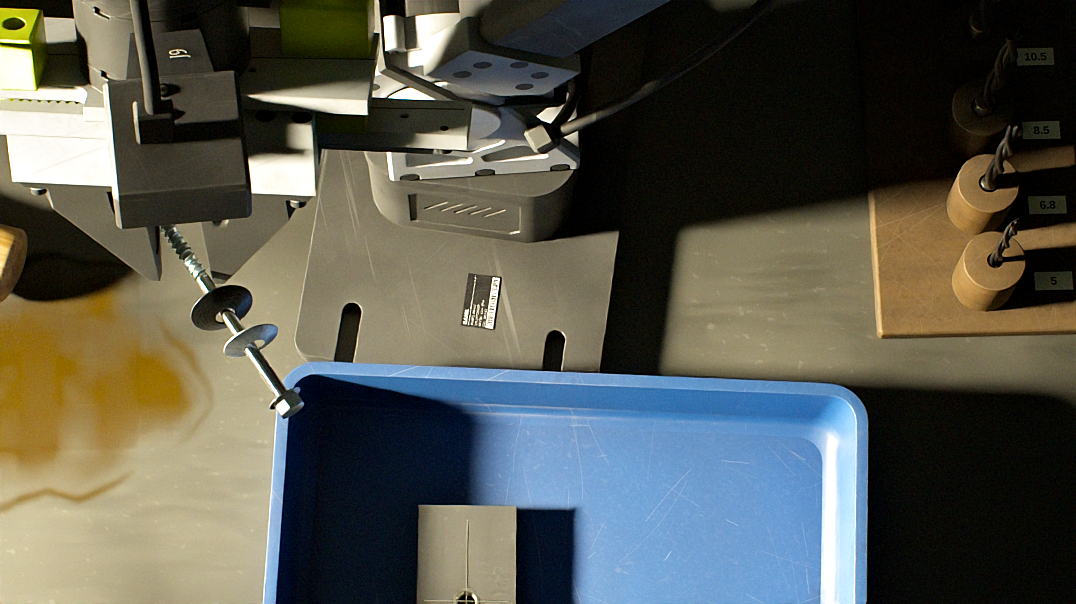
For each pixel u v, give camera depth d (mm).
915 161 1213
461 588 1156
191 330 1198
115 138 871
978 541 1175
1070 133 1218
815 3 1242
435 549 1160
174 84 880
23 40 922
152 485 1179
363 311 1190
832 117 1227
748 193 1217
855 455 1150
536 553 1170
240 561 1170
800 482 1180
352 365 1158
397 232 1200
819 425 1183
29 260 1205
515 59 1015
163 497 1178
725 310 1202
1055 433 1189
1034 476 1183
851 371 1195
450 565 1158
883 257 1201
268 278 1205
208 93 880
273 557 1135
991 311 1195
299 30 946
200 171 869
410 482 1178
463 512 1165
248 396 1190
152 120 856
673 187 1218
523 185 1138
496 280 1194
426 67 1024
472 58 1011
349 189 1205
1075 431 1189
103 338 1197
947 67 1214
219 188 867
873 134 1217
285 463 1146
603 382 1157
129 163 868
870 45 1228
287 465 1150
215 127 875
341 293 1192
